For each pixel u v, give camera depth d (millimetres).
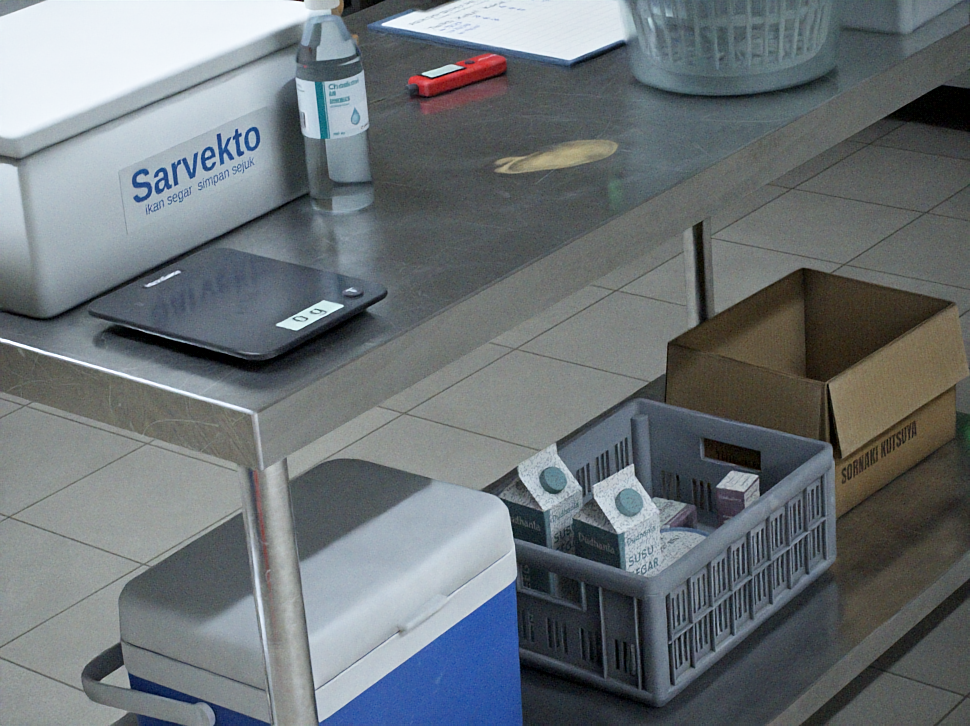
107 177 2184
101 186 2180
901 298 3366
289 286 2144
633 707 2821
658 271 4570
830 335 3472
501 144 2506
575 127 2537
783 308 3449
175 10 2413
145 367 2050
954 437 3388
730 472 3058
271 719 2128
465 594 2521
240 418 1962
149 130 2215
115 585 3610
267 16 2367
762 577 3061
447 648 2516
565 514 2887
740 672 2872
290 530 2055
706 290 3637
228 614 2395
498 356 4267
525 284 2201
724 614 2998
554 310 4437
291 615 2079
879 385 3185
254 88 2319
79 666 3402
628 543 2806
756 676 2862
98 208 2182
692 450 3151
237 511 3799
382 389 2071
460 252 2237
